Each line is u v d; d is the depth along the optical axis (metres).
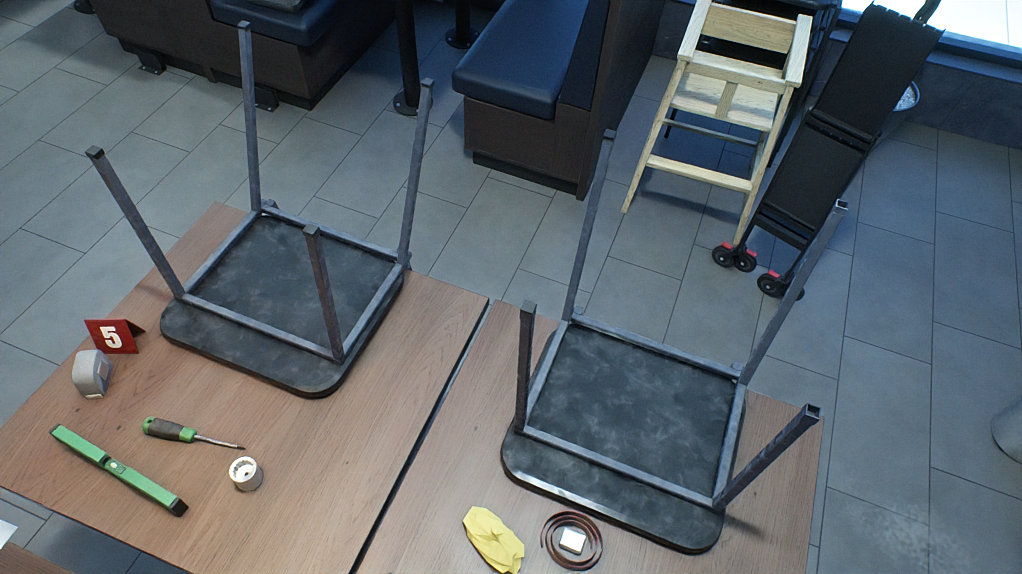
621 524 1.234
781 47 2.430
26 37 3.262
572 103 2.419
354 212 2.693
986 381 2.354
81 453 1.259
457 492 1.275
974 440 2.219
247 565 1.183
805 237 2.292
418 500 1.263
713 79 2.468
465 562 1.202
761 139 2.788
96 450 1.242
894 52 1.732
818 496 2.081
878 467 2.147
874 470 2.140
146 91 3.072
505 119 2.601
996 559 1.995
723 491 1.188
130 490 1.249
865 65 1.800
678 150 2.997
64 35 3.287
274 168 2.820
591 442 1.315
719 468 1.277
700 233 2.708
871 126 1.889
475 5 3.600
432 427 1.352
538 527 1.243
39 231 2.565
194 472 1.276
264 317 1.455
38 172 2.744
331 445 1.322
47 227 2.578
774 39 2.416
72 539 1.915
